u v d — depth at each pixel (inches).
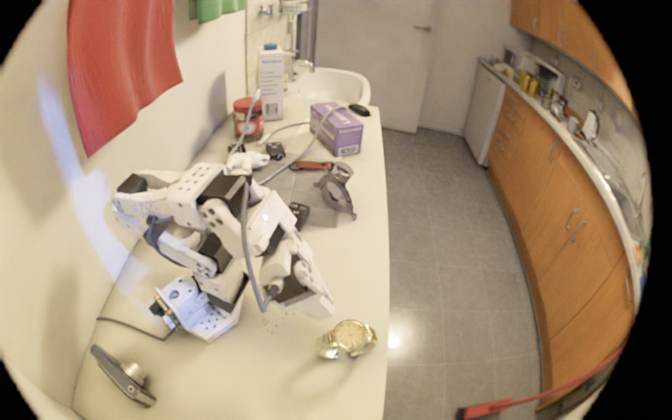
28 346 6.62
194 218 9.23
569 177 42.31
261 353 13.84
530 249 56.91
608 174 33.88
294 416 11.42
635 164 24.83
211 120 28.34
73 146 10.97
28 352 6.43
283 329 14.94
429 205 77.17
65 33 7.11
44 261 9.35
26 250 7.93
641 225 22.14
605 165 34.74
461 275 60.58
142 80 11.79
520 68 65.61
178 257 11.47
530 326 49.01
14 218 7.00
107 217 14.97
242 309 15.65
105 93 9.26
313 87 53.75
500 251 65.75
